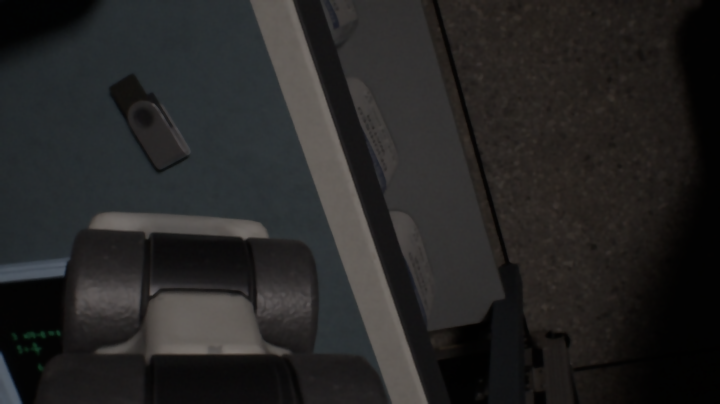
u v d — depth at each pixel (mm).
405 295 300
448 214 1075
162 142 274
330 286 287
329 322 293
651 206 1147
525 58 1106
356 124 288
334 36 861
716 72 1056
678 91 1076
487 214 1210
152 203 291
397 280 293
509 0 1081
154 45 266
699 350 1218
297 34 254
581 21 1070
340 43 1017
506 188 1186
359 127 292
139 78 272
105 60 272
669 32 1050
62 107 284
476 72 1129
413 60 1004
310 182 273
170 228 86
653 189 1136
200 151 278
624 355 1250
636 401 1277
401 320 288
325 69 265
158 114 270
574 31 1077
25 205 305
